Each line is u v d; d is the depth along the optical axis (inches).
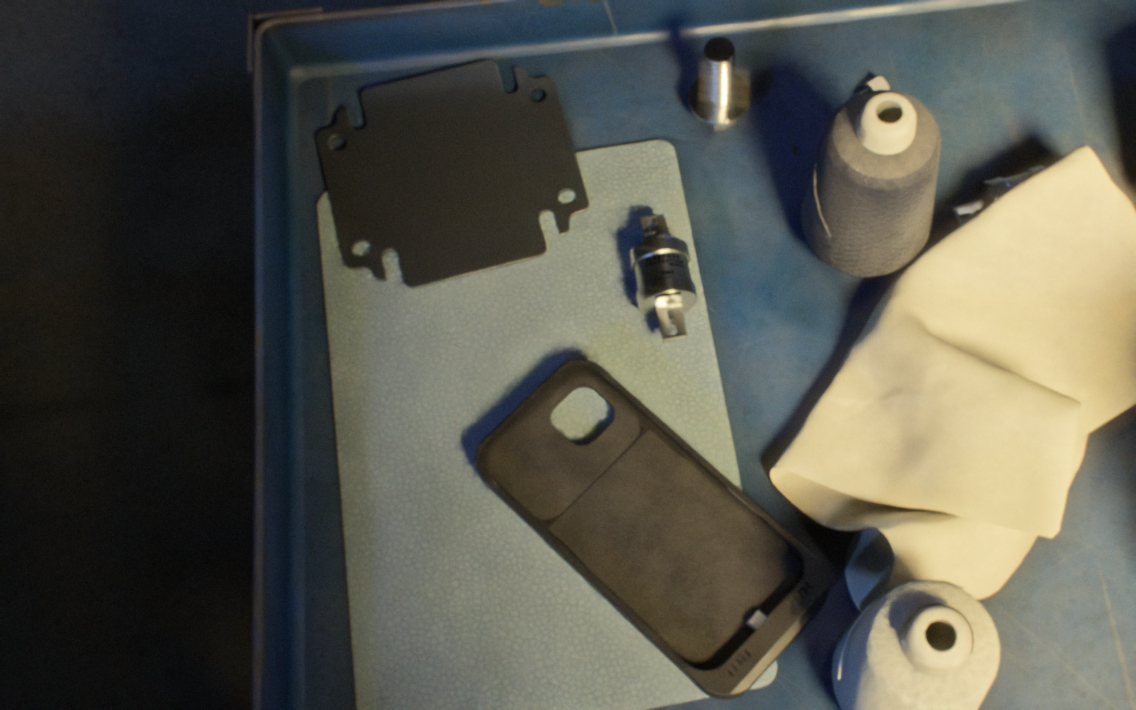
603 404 24.64
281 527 23.38
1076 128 26.93
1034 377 24.12
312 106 27.22
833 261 24.73
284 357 24.80
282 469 23.83
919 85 27.34
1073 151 24.78
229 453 52.19
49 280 55.01
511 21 26.91
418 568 23.52
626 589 23.00
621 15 27.17
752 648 22.24
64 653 49.39
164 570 50.49
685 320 25.27
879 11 27.96
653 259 24.55
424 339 25.15
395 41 27.07
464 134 26.71
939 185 26.47
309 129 27.02
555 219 26.09
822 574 22.71
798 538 23.80
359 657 22.95
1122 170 26.56
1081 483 24.16
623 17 27.24
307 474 24.31
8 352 53.83
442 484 24.09
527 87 27.12
